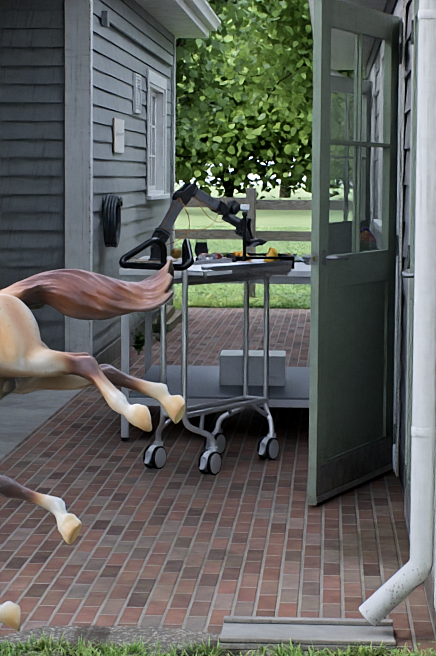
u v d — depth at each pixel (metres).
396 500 7.565
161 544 6.627
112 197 12.235
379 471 8.102
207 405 8.503
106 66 12.465
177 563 6.305
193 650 5.152
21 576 6.082
